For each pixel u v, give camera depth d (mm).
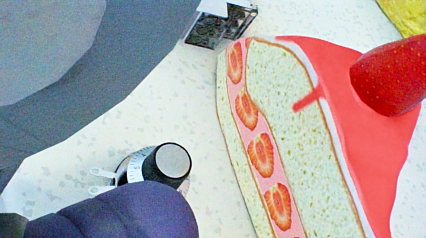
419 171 275
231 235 209
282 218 197
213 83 243
